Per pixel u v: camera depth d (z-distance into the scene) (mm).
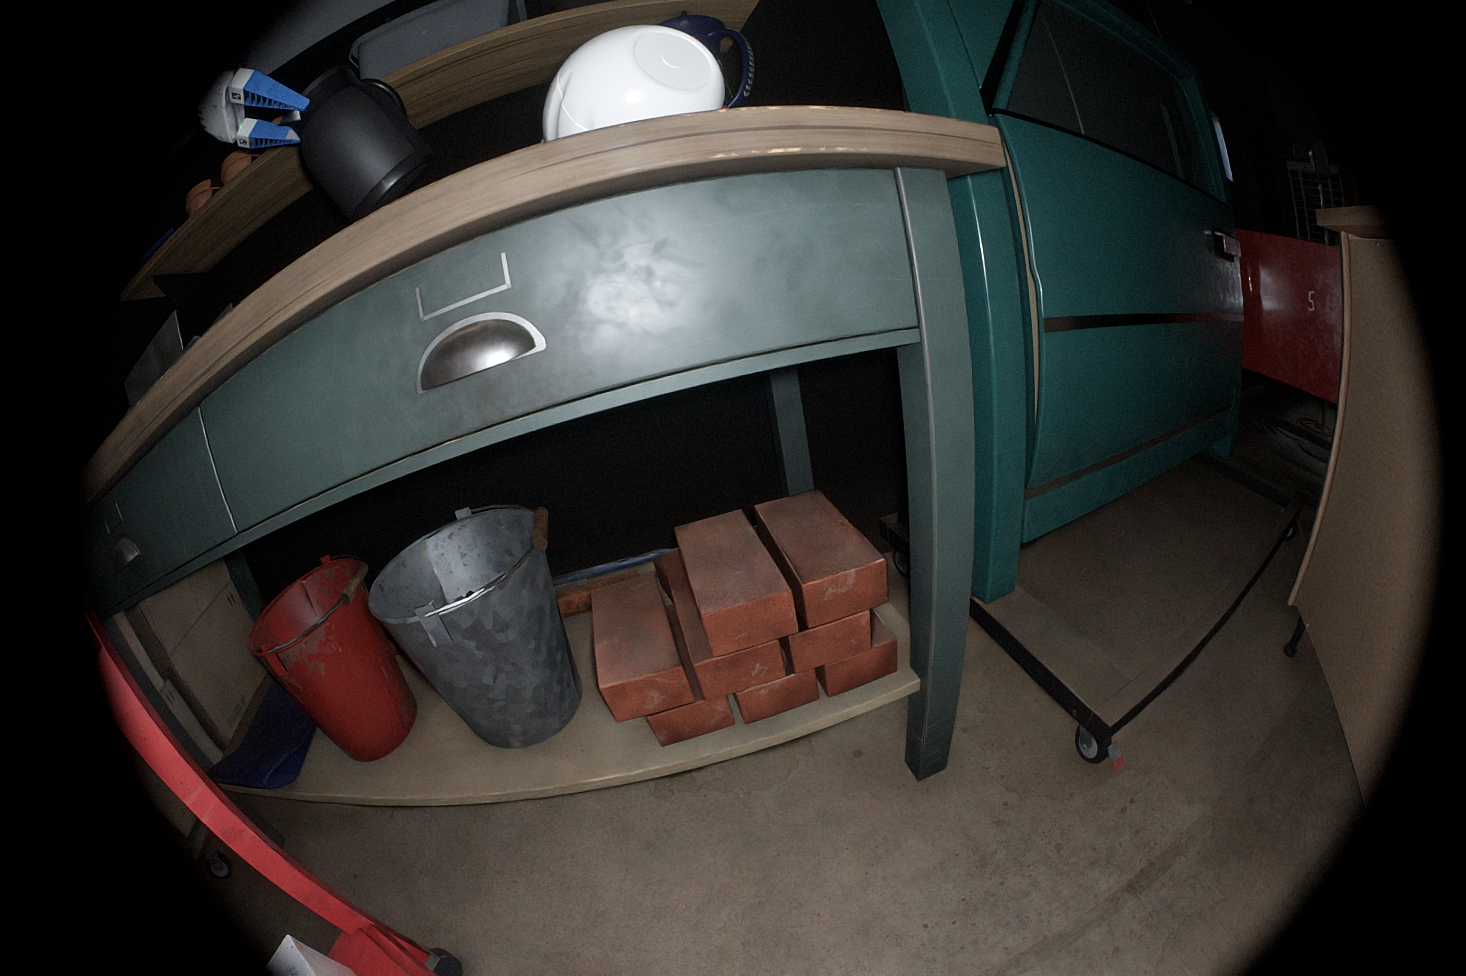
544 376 317
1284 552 733
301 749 462
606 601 624
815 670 594
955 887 453
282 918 248
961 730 705
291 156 359
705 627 484
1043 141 480
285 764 418
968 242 552
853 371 1033
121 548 157
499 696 488
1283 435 1280
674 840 604
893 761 684
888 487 1159
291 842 426
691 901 501
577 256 294
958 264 369
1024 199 503
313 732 509
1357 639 254
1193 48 884
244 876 276
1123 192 535
